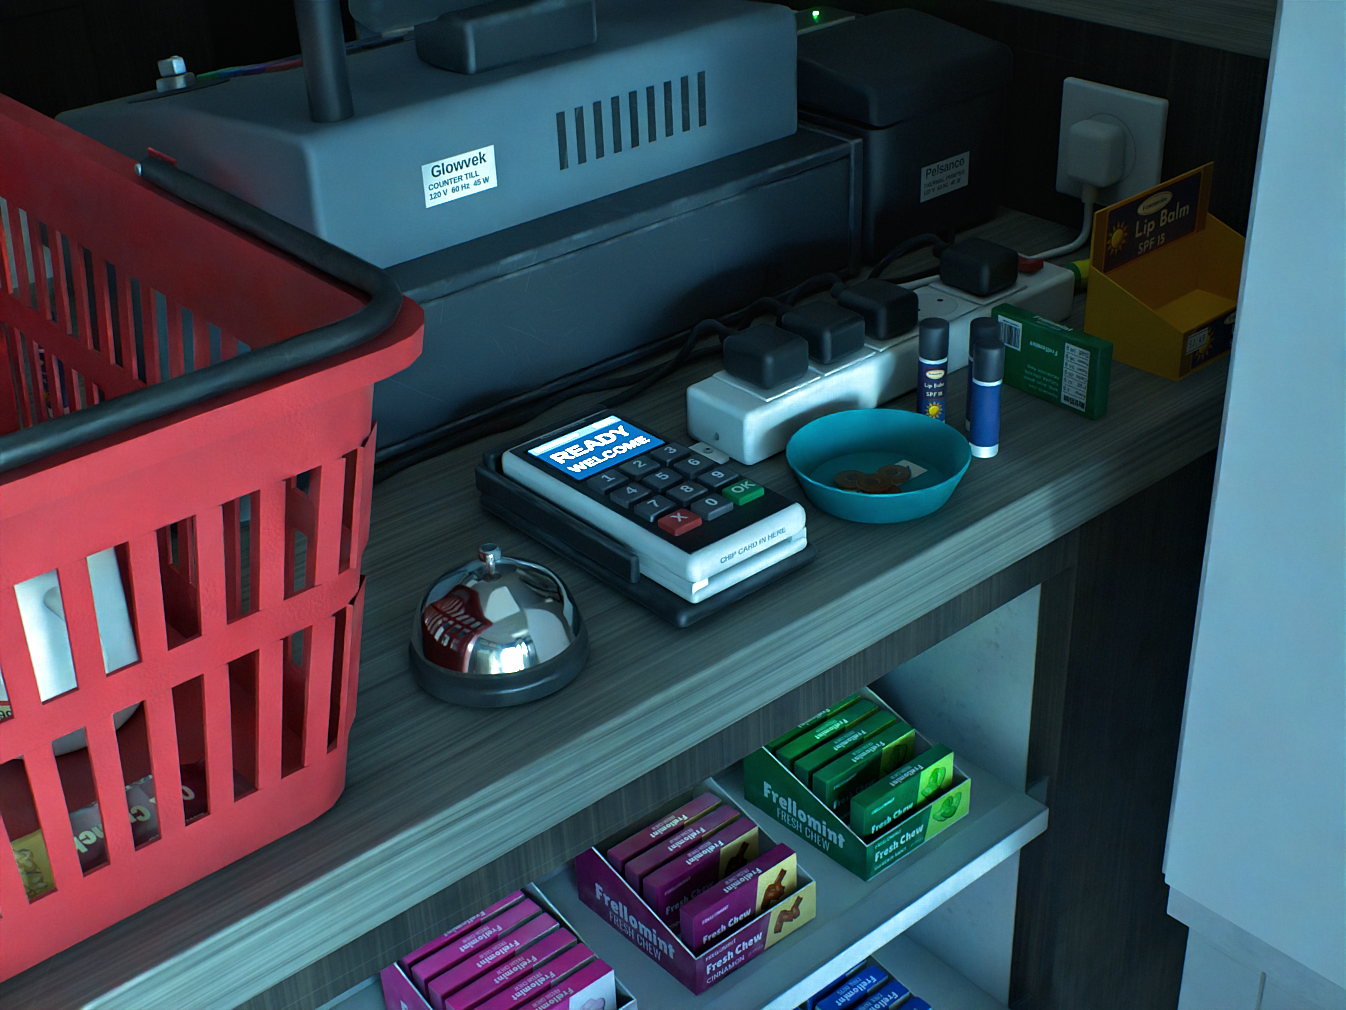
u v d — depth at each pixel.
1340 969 0.912
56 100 2.880
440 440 1.030
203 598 0.631
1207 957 1.008
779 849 1.044
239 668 0.813
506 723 0.789
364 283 0.648
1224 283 1.154
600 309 1.066
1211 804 0.940
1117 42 1.197
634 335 1.093
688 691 0.815
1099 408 1.016
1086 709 1.119
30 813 0.741
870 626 0.893
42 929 0.657
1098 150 1.198
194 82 1.142
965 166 1.251
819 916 1.064
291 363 0.596
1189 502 1.110
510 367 1.036
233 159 1.012
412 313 0.641
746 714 0.851
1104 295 1.075
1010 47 1.269
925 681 1.194
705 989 1.015
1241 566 0.867
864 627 0.890
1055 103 1.256
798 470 0.930
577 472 0.903
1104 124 1.207
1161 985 1.362
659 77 1.083
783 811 1.132
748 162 1.132
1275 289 0.796
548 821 0.783
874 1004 1.202
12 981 0.662
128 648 0.786
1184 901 0.991
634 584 0.861
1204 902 0.971
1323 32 0.734
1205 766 0.934
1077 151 1.212
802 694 0.910
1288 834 0.906
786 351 0.981
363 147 0.962
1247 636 0.880
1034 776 1.143
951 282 1.099
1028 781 1.150
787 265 1.162
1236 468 0.848
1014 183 1.311
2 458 0.539
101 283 0.833
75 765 0.768
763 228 1.134
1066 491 0.970
